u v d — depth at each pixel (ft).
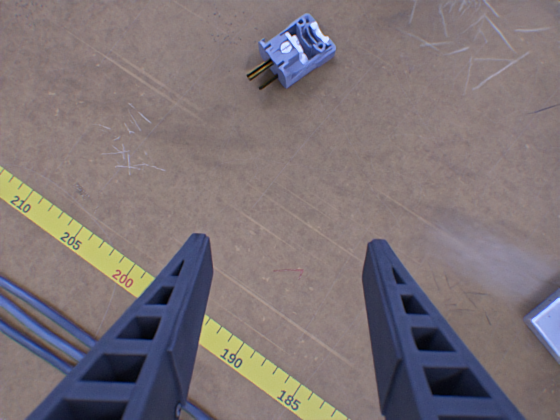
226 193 0.994
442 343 0.274
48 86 1.046
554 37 1.012
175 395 0.285
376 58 1.023
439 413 0.223
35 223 1.003
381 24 1.033
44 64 1.054
